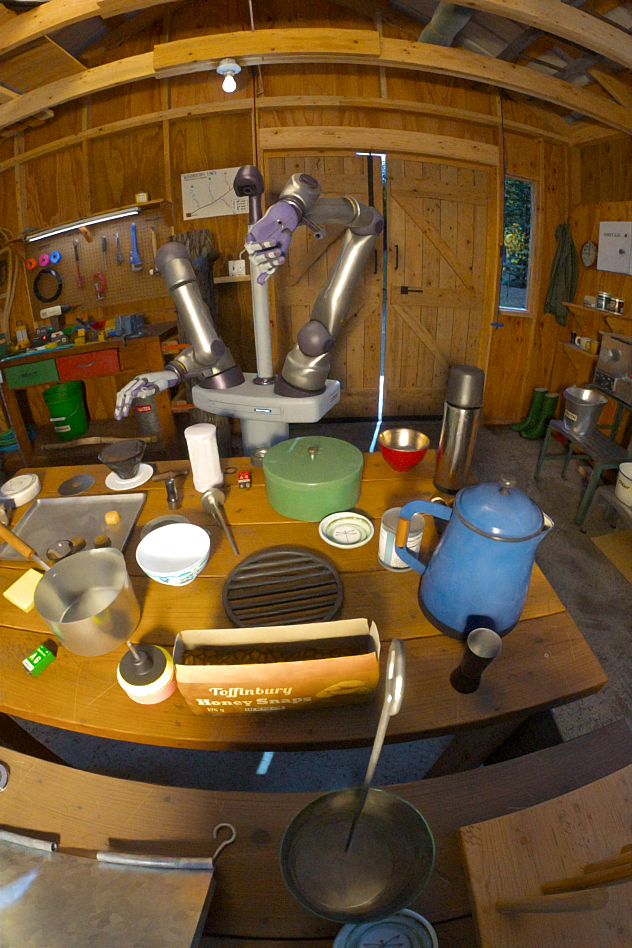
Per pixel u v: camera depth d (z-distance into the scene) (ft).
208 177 6.759
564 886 0.493
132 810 0.956
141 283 7.617
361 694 1.240
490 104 5.700
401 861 0.711
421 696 1.306
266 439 4.226
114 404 9.368
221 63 3.559
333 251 7.768
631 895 0.413
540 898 0.431
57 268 7.216
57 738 2.937
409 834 0.670
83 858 0.719
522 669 1.338
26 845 0.699
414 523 1.882
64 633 1.338
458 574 1.441
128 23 4.259
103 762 2.805
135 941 0.399
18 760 1.028
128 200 6.861
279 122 6.171
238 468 2.963
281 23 4.768
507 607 1.396
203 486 2.637
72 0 1.631
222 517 2.412
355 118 6.130
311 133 6.124
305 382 3.656
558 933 0.409
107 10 1.861
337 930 0.606
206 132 6.202
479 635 1.278
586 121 4.986
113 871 0.682
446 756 2.131
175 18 4.467
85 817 0.892
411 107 5.740
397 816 0.703
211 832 0.920
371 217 2.813
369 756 2.985
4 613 1.625
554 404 8.316
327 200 2.573
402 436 2.937
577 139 5.418
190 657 1.245
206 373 3.012
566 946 0.357
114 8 1.864
